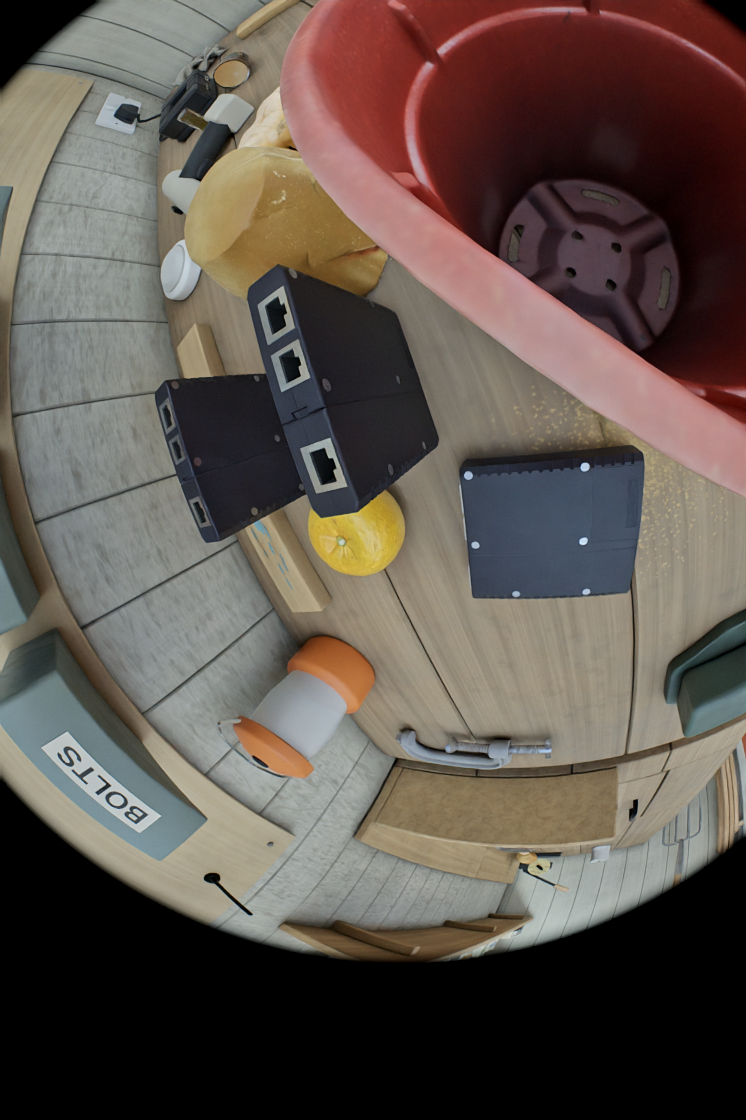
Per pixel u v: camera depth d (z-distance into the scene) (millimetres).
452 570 212
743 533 123
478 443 189
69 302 181
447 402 192
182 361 262
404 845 202
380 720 294
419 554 220
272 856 92
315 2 129
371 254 174
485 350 177
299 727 177
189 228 125
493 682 219
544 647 195
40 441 145
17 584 57
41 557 116
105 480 199
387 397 144
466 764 239
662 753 154
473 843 145
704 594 139
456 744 237
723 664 108
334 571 257
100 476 195
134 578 193
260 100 196
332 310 120
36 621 89
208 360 249
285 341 101
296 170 113
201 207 120
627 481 137
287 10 143
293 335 99
